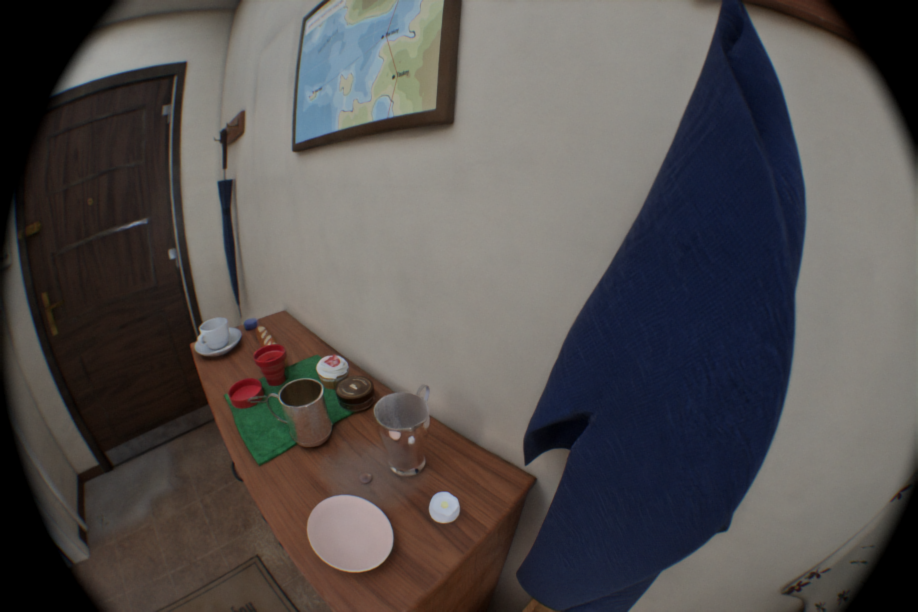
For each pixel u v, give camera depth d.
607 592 0.284
